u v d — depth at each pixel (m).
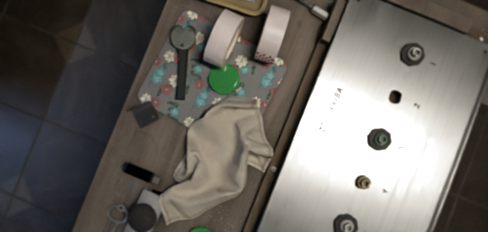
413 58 0.662
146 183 0.701
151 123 0.705
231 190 0.674
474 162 1.522
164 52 0.704
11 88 1.529
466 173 1.522
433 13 0.671
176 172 0.696
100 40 1.535
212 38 0.622
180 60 0.688
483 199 1.517
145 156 0.703
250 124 0.687
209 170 0.695
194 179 0.664
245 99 0.695
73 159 1.520
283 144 0.691
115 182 0.701
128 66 1.532
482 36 0.695
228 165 0.693
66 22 1.537
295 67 0.708
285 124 0.693
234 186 0.678
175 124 0.705
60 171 1.519
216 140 0.688
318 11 0.698
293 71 0.708
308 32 0.710
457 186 1.519
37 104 1.527
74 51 1.534
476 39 0.697
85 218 0.699
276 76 0.703
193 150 0.671
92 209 0.700
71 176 1.518
